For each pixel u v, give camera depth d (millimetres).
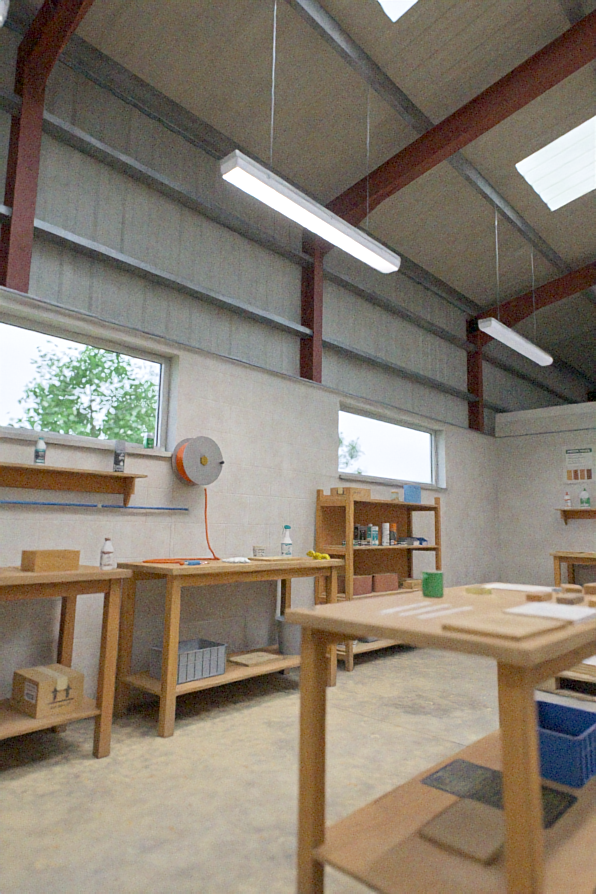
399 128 4654
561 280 7072
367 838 1668
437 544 5637
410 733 3137
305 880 1606
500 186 5493
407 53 4031
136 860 1919
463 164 5019
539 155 5184
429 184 5338
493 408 8110
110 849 1981
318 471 4983
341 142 4718
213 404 4174
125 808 2263
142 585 3618
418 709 3555
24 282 3252
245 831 2107
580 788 2027
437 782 2036
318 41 3857
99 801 2317
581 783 2027
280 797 2372
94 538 3409
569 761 2045
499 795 1949
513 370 8667
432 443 6772
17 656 3039
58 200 3638
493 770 2149
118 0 3460
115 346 3752
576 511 6977
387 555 5597
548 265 7019
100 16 3536
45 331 3417
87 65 3682
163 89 4058
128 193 4012
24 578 2506
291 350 5153
